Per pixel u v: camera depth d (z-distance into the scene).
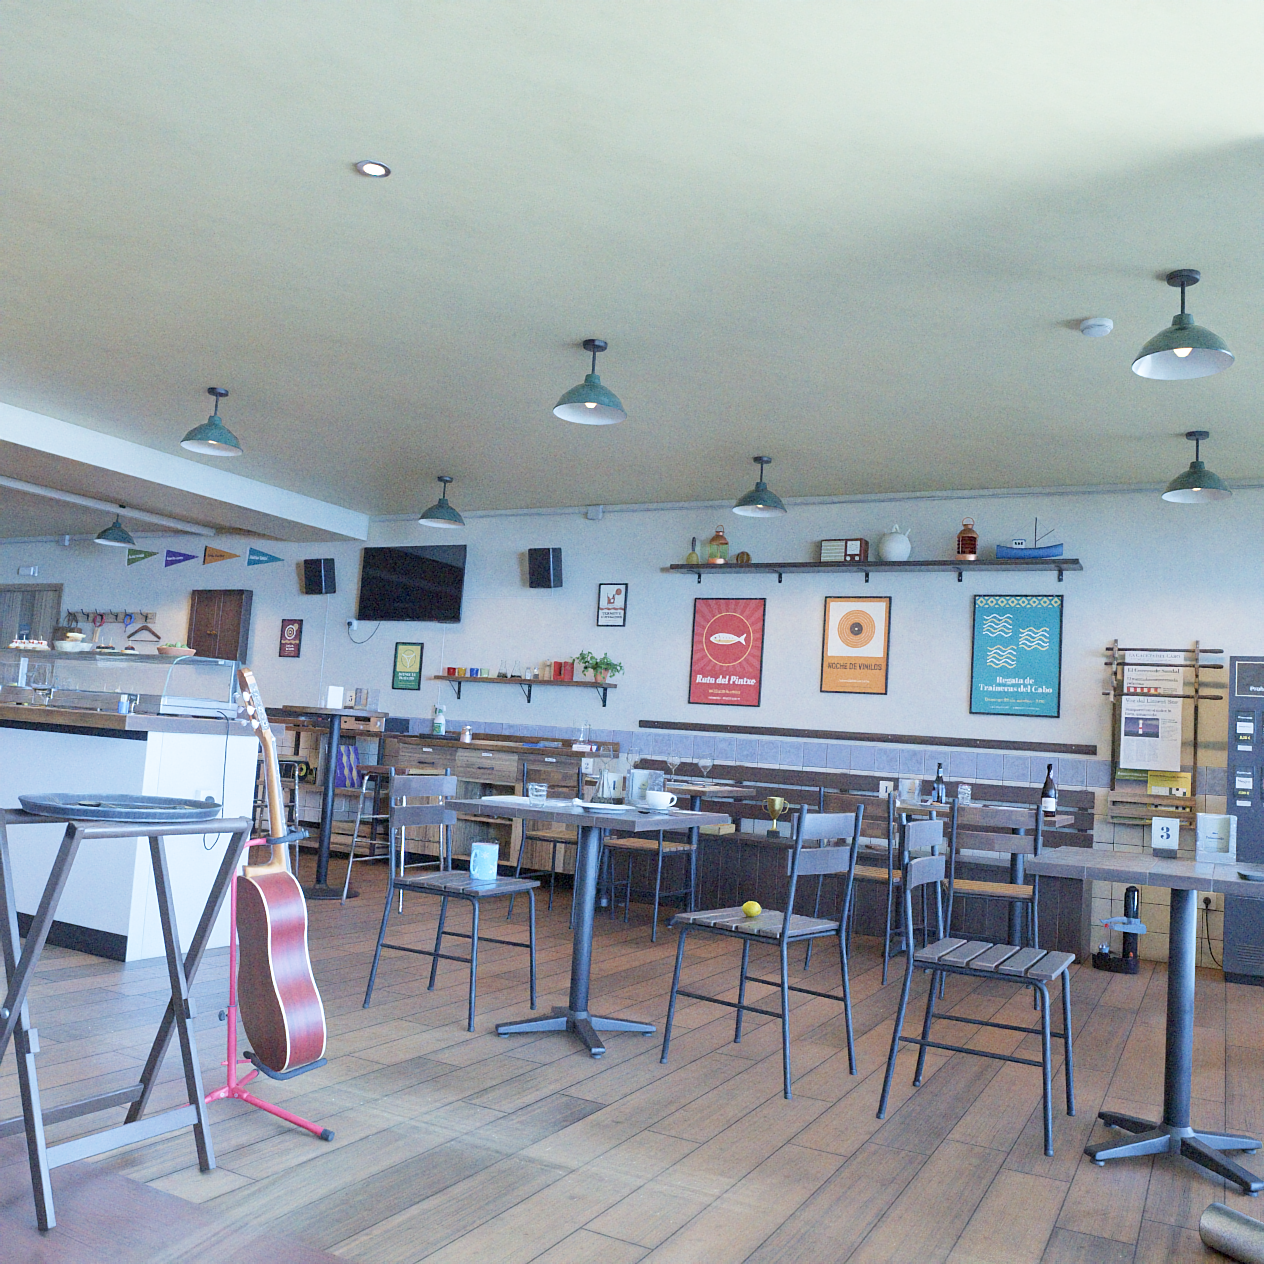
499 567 8.257
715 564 7.219
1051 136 2.893
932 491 6.832
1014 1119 3.132
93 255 4.081
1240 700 5.539
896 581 6.873
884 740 6.778
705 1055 3.597
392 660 8.621
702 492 7.292
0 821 2.242
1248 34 2.425
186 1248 2.038
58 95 3.005
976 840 4.745
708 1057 3.576
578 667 7.847
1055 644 6.393
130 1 2.580
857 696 6.904
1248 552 5.993
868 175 3.162
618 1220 2.302
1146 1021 4.488
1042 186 3.149
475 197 3.456
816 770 6.970
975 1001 4.682
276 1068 2.753
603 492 7.491
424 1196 2.353
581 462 6.716
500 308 4.357
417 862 8.233
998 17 2.440
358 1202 2.299
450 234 3.729
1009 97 2.736
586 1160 2.624
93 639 10.162
